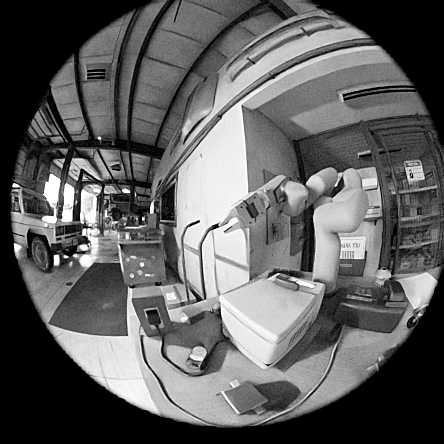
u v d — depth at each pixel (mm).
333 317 153
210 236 1169
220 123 1150
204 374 73
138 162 6713
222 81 1220
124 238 1267
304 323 132
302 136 1482
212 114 1308
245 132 885
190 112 1486
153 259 1661
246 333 131
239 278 841
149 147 5029
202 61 1617
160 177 4329
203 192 1316
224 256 990
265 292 209
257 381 56
